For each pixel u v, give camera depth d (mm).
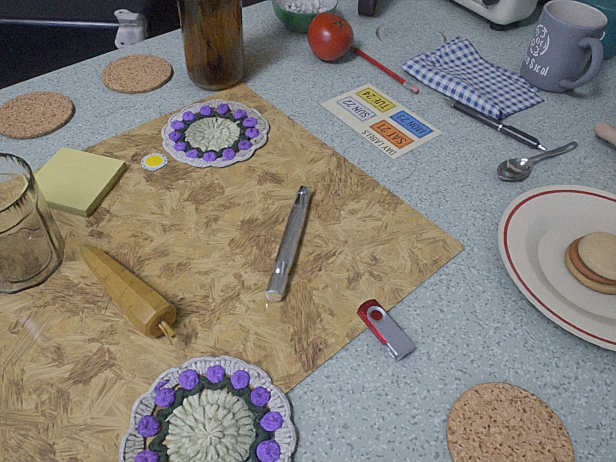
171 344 373
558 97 660
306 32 742
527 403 367
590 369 394
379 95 640
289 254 439
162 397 355
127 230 469
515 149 580
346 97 634
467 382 383
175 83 643
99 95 619
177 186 511
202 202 497
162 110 602
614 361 400
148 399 357
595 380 388
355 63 694
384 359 394
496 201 520
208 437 341
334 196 511
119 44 763
